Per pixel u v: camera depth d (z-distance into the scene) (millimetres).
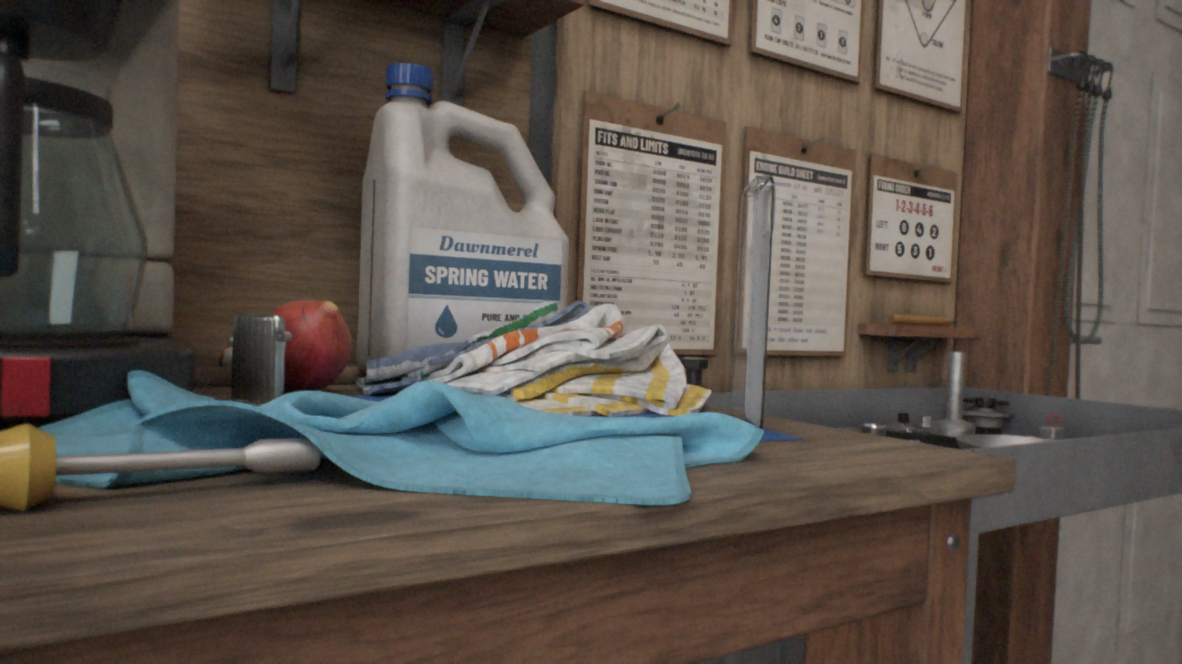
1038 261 1359
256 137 800
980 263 1429
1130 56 1766
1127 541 1867
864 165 1293
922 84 1346
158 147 606
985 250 1422
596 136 1002
